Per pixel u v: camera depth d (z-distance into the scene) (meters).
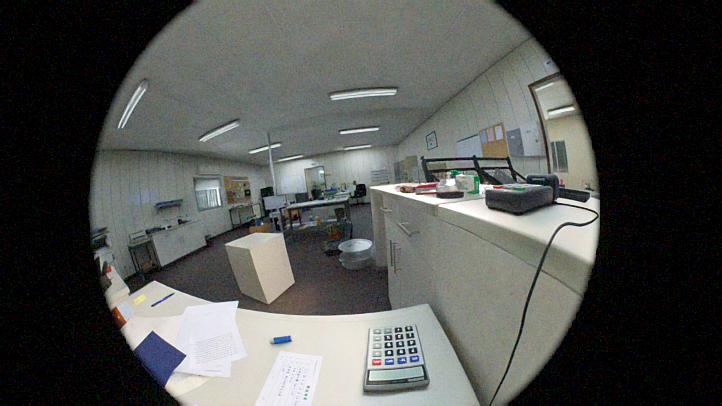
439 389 0.117
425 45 1.236
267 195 7.510
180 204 3.091
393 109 3.391
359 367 0.201
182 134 2.195
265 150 5.379
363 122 4.184
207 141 3.074
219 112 2.113
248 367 0.185
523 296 0.090
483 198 0.324
